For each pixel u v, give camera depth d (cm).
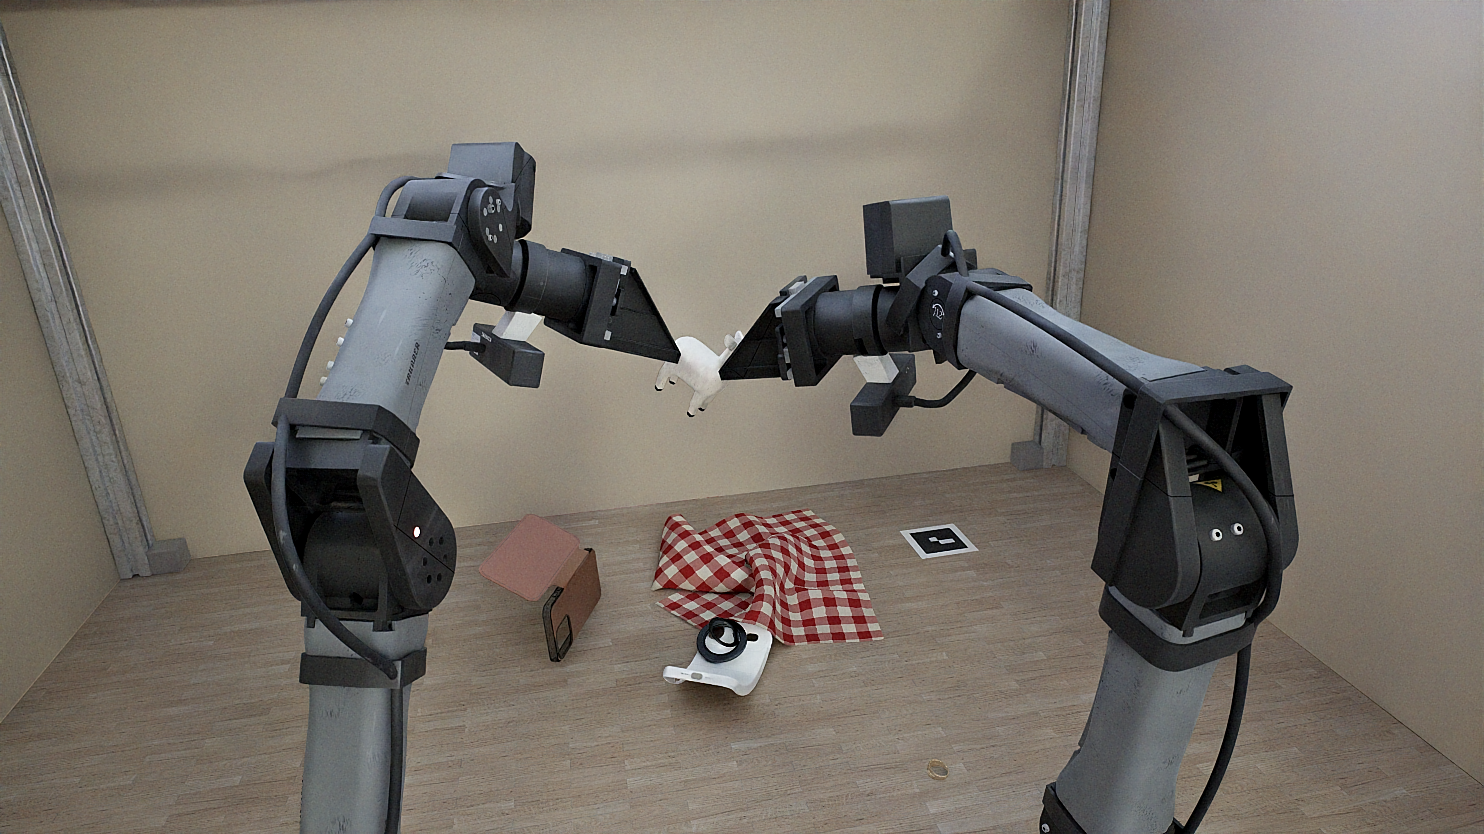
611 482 142.2
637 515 141.4
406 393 58.6
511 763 91.9
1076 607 113.7
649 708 98.9
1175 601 50.3
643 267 131.7
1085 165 134.8
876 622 112.1
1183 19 113.2
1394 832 79.8
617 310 78.5
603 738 94.8
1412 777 85.6
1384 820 81.0
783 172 130.8
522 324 77.8
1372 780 85.4
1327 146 94.0
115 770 93.1
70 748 96.4
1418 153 84.2
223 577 128.5
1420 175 84.2
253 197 119.1
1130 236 128.3
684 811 85.1
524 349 73.5
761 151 129.3
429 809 86.5
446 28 116.6
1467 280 80.8
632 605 117.9
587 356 134.7
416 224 63.8
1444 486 85.0
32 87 110.5
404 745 59.2
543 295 76.6
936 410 148.5
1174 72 115.8
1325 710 94.6
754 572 115.3
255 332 124.9
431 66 117.8
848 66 127.5
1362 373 92.7
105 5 109.1
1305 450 101.1
